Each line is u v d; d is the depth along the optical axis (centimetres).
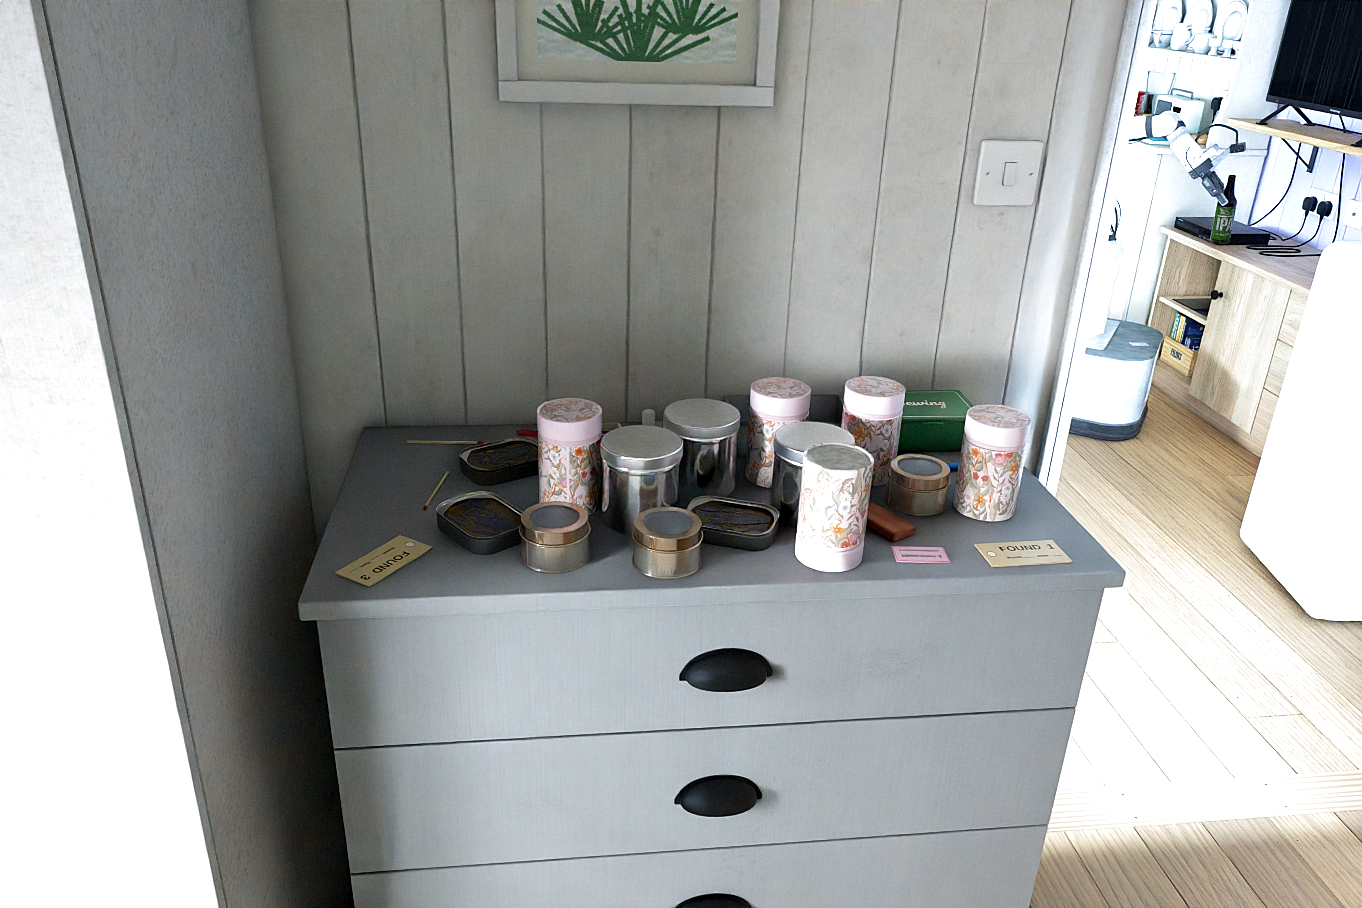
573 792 120.2
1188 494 326.2
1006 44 134.1
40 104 71.8
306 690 141.8
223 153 110.0
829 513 110.0
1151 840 194.0
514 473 129.7
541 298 140.4
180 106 97.1
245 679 113.8
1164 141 398.7
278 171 129.4
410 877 122.5
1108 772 210.2
